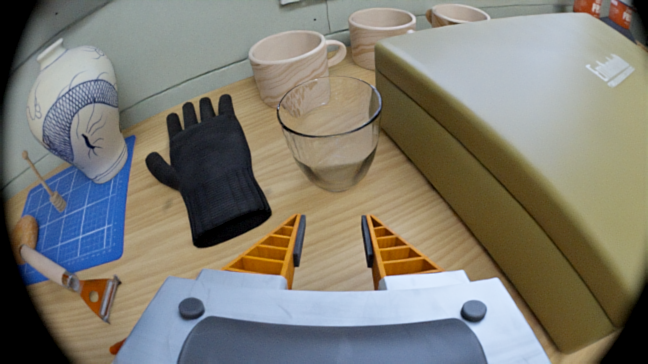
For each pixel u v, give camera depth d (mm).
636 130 159
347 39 526
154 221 279
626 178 130
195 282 65
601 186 131
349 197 283
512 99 197
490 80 217
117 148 323
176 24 383
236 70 477
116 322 193
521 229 170
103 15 310
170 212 287
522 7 642
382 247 115
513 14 645
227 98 392
